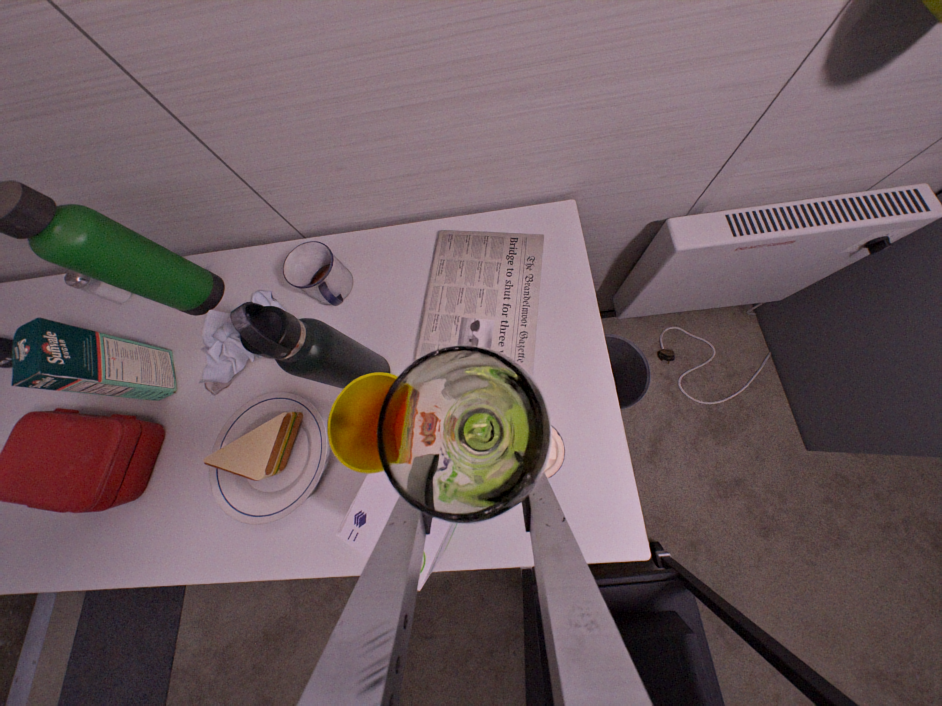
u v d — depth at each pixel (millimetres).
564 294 540
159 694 1059
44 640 1154
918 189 608
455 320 534
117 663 1100
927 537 961
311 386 542
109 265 457
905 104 478
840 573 959
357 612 96
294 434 501
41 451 480
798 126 499
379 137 458
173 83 372
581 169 545
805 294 1004
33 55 336
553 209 593
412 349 541
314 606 1089
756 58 399
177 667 1081
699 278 763
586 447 465
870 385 850
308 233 645
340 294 565
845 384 914
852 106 474
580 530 435
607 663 83
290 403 519
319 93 395
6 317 665
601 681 80
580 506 443
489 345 514
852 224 603
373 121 435
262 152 465
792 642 925
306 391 540
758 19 360
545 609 101
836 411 948
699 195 633
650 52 382
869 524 986
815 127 503
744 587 974
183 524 497
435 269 567
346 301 584
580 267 552
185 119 412
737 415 1118
